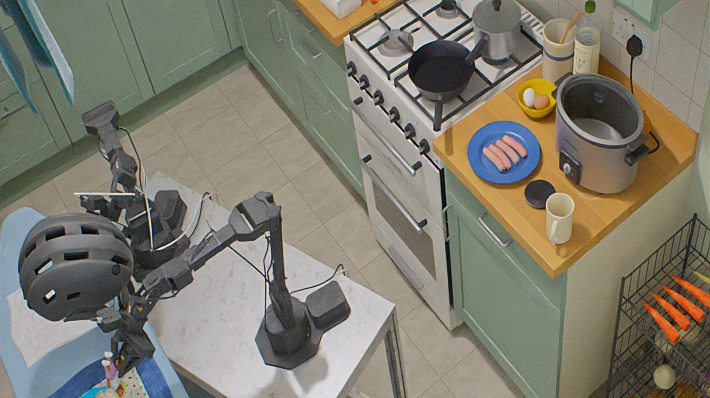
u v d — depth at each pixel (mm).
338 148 3551
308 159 3912
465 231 2796
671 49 2405
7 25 3372
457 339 3299
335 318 2462
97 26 3633
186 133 4056
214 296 2545
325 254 3580
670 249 2770
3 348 2267
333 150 3621
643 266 2688
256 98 4175
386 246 3488
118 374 2040
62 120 3734
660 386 2675
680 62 2397
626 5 2051
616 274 2576
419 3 3024
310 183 3823
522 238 2358
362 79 2880
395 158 2969
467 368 3221
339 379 2355
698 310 2504
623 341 2905
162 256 2591
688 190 2625
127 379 2185
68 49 3598
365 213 3702
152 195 2800
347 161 3525
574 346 2639
